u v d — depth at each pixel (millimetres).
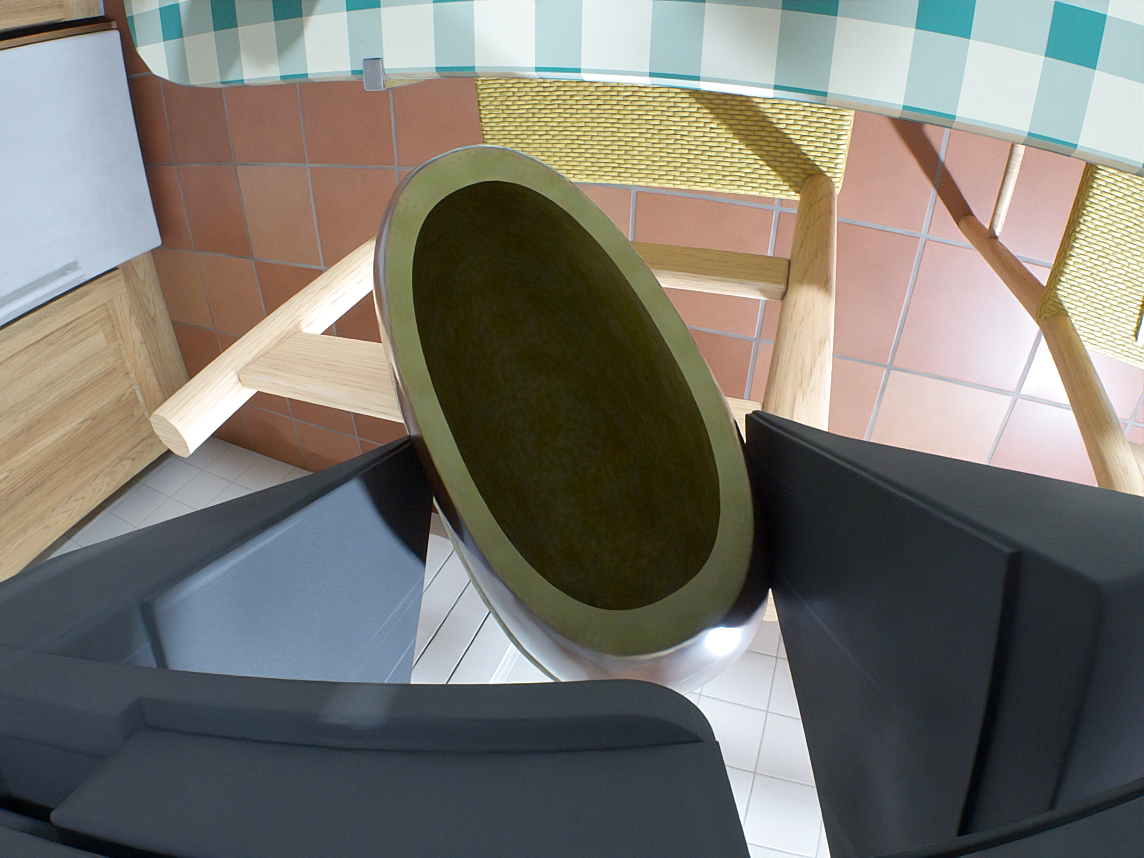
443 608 1299
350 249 1349
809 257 405
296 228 1371
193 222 1482
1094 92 212
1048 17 204
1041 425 1018
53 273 1208
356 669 71
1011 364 986
